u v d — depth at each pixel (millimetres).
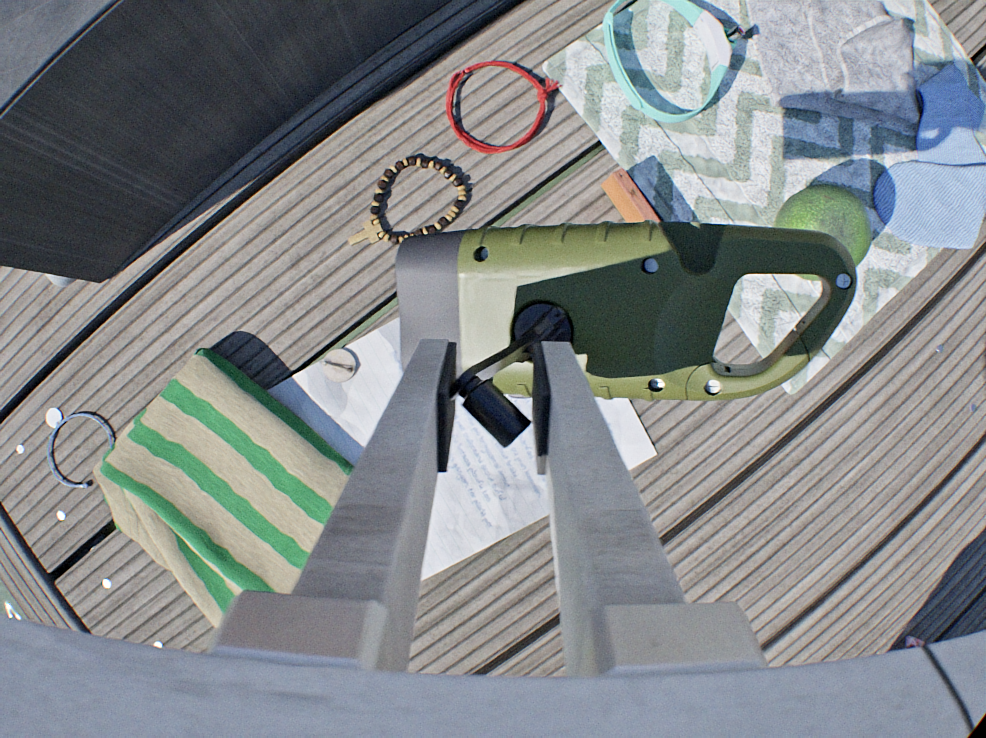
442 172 448
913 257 452
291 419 439
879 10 439
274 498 433
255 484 434
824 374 456
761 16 441
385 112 452
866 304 452
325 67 419
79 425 452
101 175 339
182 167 400
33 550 452
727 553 456
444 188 453
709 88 449
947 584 458
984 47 1021
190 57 309
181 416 426
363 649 60
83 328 452
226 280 452
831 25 437
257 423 430
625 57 449
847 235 371
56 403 452
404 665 88
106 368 452
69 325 451
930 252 452
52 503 452
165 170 387
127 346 452
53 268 378
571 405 126
